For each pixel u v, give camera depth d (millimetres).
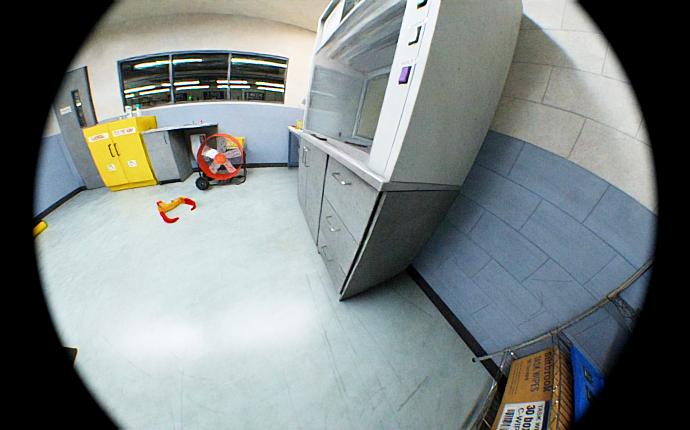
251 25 1030
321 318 722
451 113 314
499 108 417
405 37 208
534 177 352
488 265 568
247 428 192
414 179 411
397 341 653
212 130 1694
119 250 471
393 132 321
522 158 386
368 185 431
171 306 461
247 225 1216
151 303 402
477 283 617
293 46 1497
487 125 455
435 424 254
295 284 874
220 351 417
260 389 346
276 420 255
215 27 814
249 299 700
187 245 828
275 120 2158
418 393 400
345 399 383
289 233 1266
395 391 419
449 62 209
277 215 1442
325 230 848
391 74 286
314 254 1130
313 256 1110
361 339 651
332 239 759
